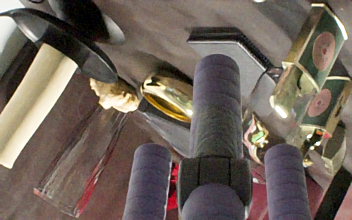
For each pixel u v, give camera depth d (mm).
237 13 359
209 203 104
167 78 545
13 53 746
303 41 284
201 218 102
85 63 586
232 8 356
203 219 102
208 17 389
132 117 913
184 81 546
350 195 627
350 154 494
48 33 514
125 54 590
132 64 612
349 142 467
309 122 359
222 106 133
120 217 1139
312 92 300
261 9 336
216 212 102
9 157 495
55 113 836
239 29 380
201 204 104
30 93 500
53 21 470
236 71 148
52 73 507
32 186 852
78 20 515
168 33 462
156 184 170
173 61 525
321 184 653
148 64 579
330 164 445
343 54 330
